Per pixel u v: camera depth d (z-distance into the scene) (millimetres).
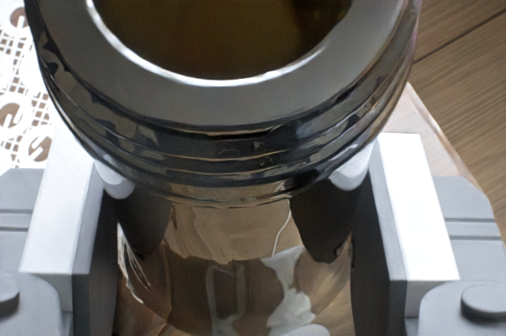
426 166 160
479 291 131
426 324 128
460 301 130
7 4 566
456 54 1143
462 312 130
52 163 158
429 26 1154
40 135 544
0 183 163
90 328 140
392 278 138
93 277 143
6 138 545
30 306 129
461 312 130
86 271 137
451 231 155
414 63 1146
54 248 141
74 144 163
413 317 139
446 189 164
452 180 166
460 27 1151
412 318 139
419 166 160
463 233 155
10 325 126
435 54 1145
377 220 150
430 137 525
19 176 164
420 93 1134
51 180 155
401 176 158
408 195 154
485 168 1105
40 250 141
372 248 154
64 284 137
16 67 556
